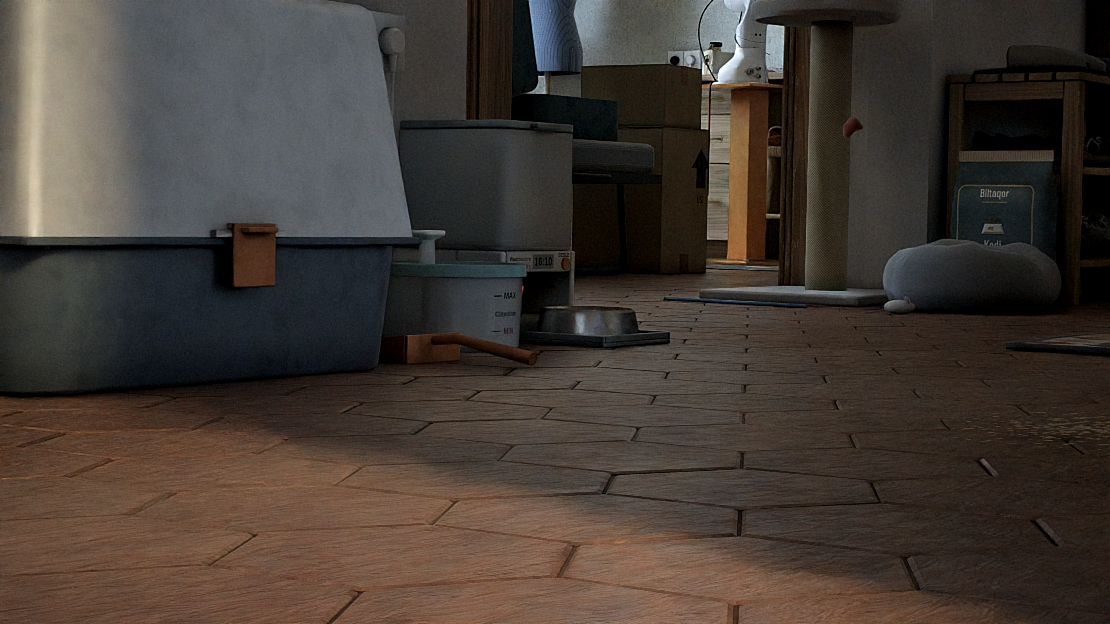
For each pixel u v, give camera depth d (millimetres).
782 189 4670
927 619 920
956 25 4560
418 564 1039
